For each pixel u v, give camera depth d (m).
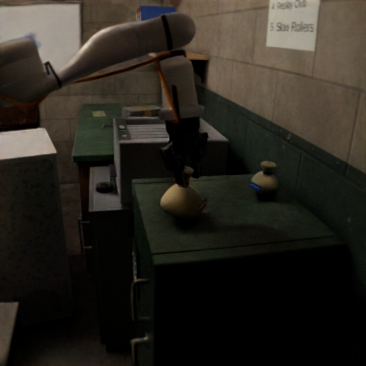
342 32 0.771
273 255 0.762
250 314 0.819
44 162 1.401
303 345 0.916
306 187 0.985
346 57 0.769
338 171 0.838
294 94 1.015
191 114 0.708
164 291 0.738
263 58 1.191
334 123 0.840
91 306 1.832
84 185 1.798
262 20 1.170
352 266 0.794
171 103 0.700
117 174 1.422
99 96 3.081
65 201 2.977
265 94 1.200
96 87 3.045
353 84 0.756
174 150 0.800
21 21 2.684
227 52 1.521
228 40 1.499
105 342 1.607
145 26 0.645
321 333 0.918
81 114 2.601
